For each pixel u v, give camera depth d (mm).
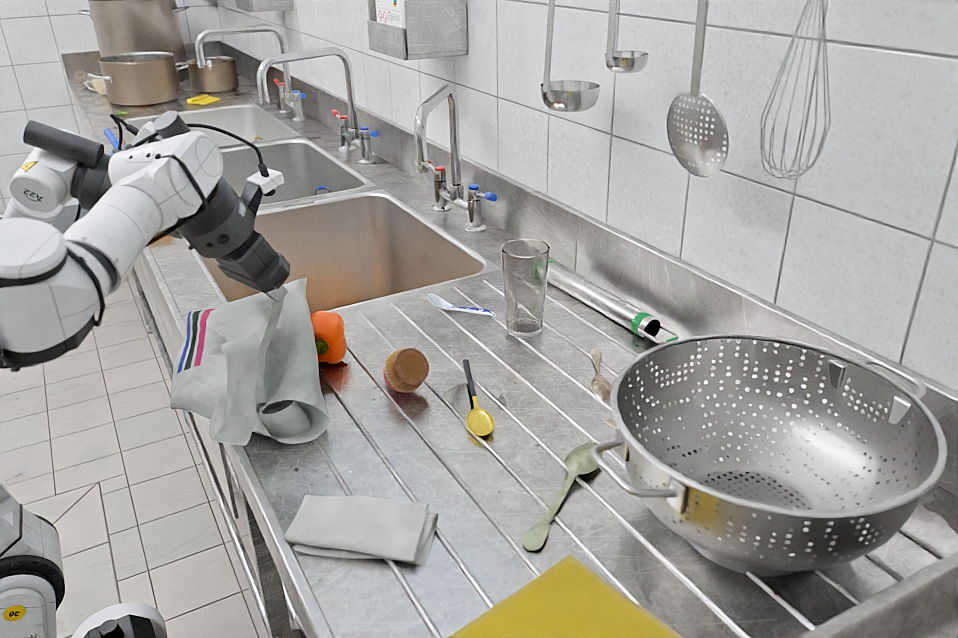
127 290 3647
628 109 1301
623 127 1323
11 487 2366
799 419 944
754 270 1139
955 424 897
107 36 3312
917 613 670
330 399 1132
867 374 879
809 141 1003
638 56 1160
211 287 1495
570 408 1099
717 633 749
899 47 869
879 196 934
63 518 2239
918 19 843
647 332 1290
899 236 924
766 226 1100
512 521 894
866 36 900
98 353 3112
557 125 1495
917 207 896
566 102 1245
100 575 2036
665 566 827
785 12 988
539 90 1521
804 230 1043
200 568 2051
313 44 2670
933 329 914
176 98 3143
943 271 887
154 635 1652
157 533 2173
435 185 1845
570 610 764
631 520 892
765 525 689
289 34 2888
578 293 1389
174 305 1413
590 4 1322
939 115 848
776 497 894
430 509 915
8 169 3665
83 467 2448
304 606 782
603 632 739
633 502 919
